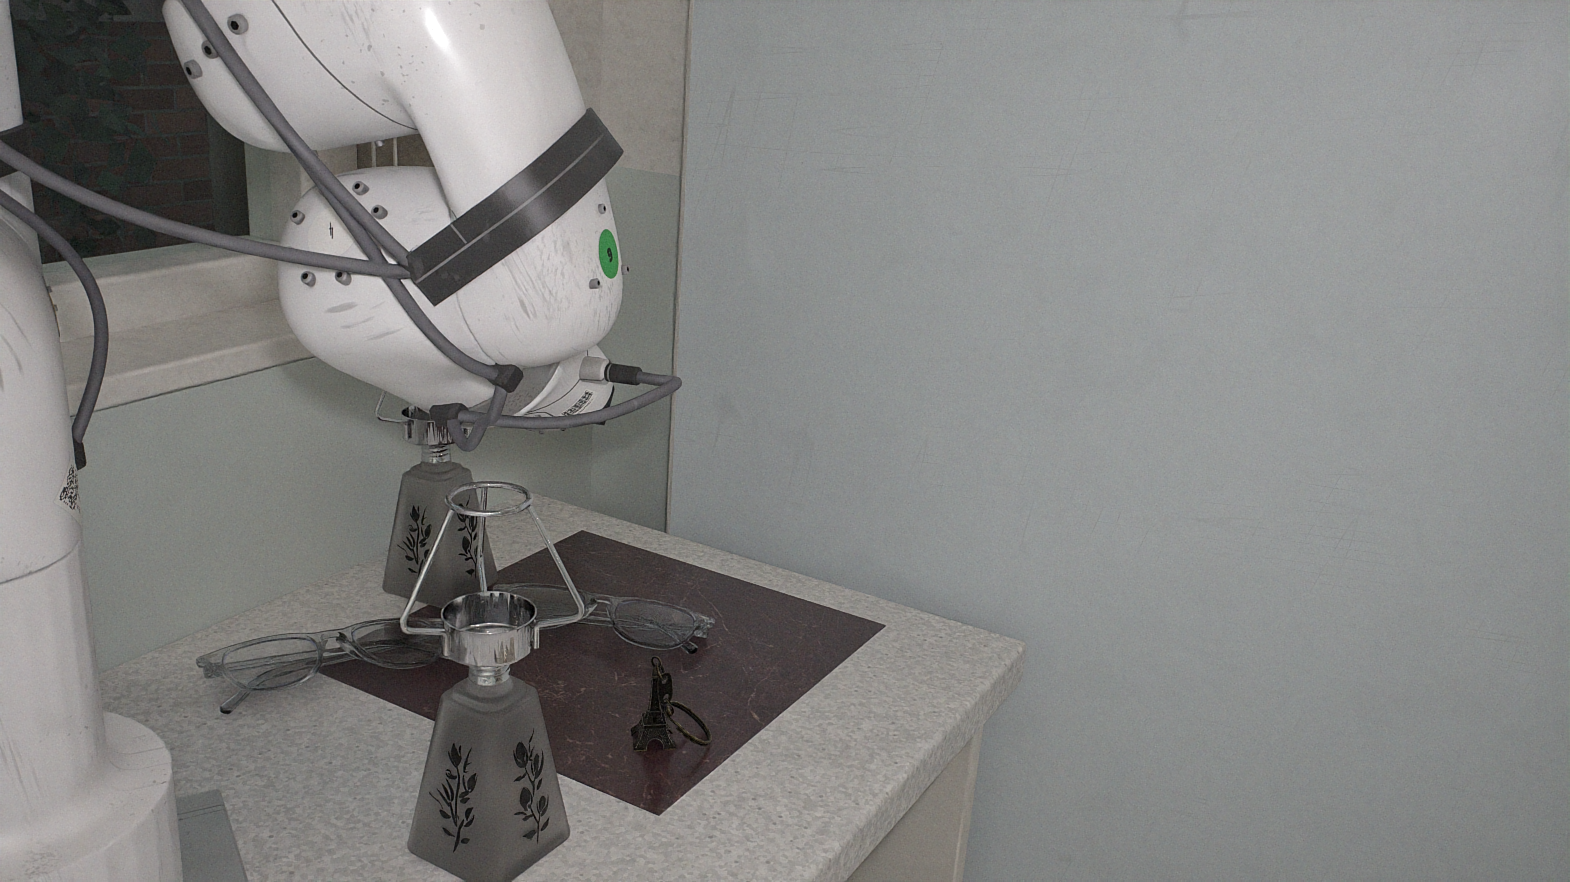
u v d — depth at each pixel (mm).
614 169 1037
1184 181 769
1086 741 892
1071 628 876
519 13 433
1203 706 844
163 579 774
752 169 911
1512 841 770
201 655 774
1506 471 723
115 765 504
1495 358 712
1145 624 850
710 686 779
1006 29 799
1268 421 780
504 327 466
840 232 889
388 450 911
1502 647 746
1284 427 776
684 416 992
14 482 427
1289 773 826
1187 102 758
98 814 479
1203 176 763
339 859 609
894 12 832
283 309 480
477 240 444
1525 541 727
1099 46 774
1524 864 769
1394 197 717
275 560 845
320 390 846
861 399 913
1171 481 818
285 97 434
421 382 504
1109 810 896
